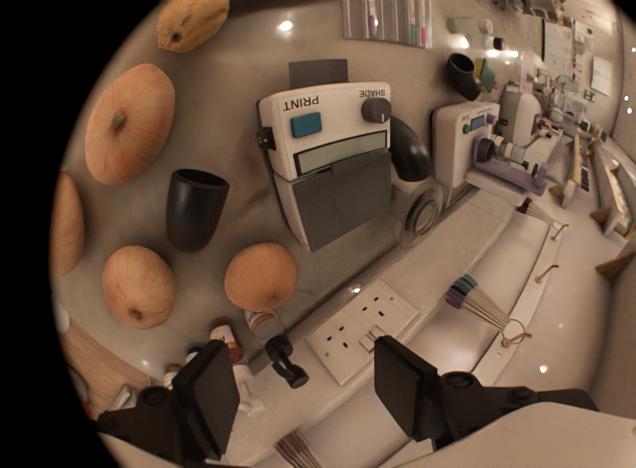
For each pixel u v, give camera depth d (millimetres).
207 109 102
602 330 254
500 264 394
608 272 317
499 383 249
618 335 197
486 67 287
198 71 72
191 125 99
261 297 185
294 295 303
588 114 2884
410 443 202
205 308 191
